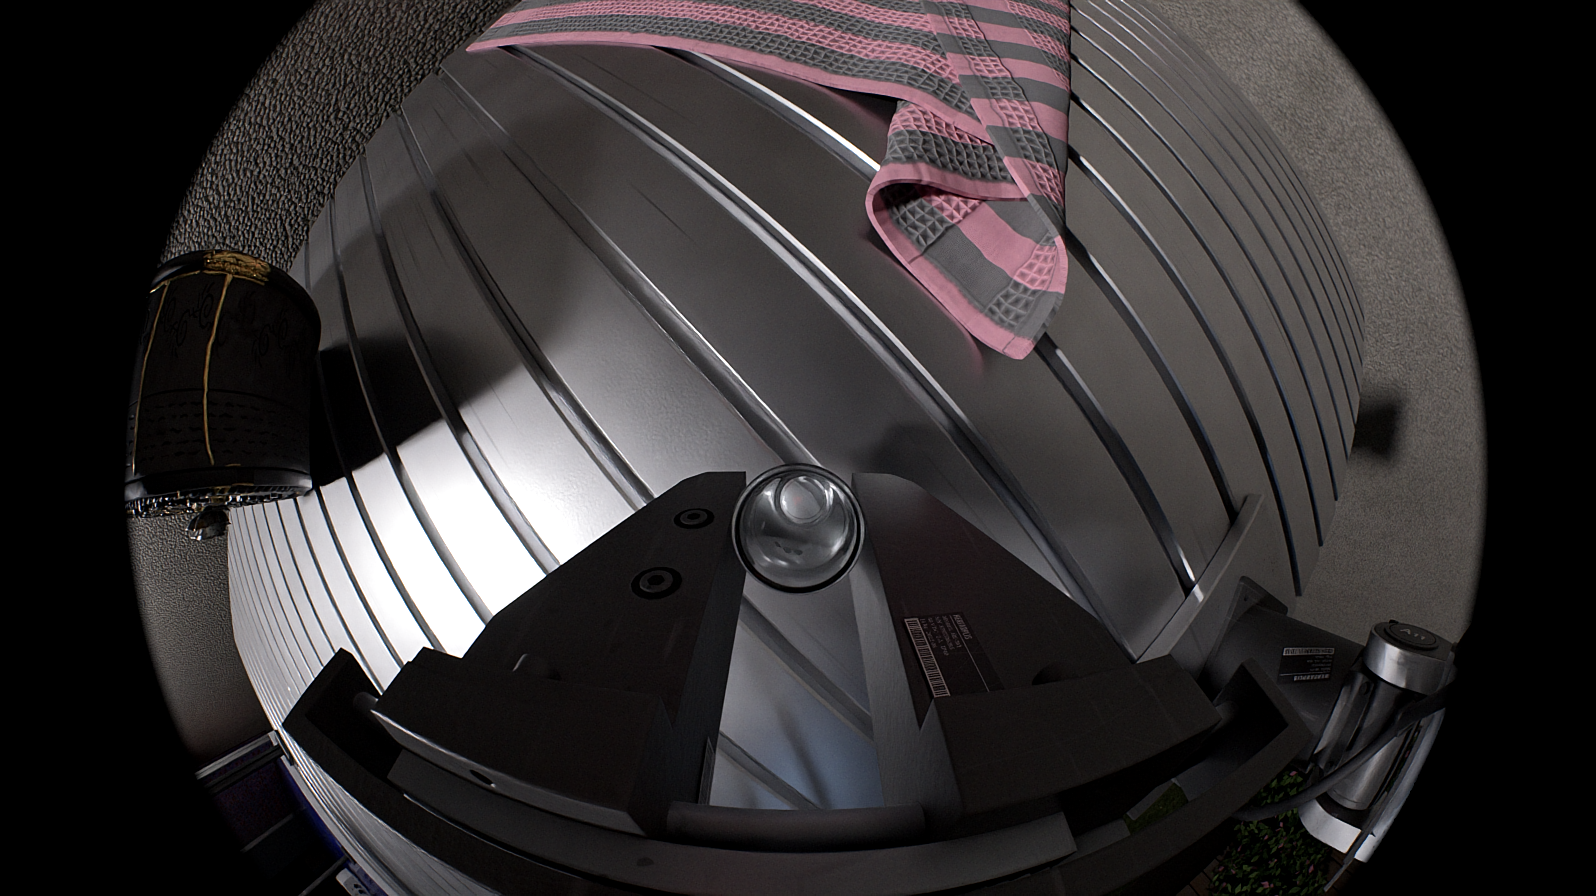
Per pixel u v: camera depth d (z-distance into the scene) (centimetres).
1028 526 16.3
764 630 16.5
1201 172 14.2
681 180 14.8
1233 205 14.3
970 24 12.8
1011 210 14.4
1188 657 13.9
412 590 15.5
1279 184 13.9
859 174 14.8
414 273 14.9
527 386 15.1
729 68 14.5
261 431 7.2
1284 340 14.5
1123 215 15.2
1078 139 14.4
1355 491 38.4
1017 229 14.4
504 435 15.2
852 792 15.5
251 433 6.4
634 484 16.4
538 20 13.9
